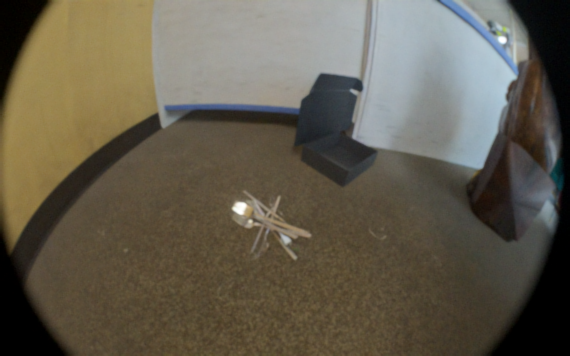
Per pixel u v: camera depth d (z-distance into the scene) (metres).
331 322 0.216
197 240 0.346
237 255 0.328
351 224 0.409
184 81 0.749
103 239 0.278
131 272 0.240
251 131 0.849
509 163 0.227
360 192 0.513
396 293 0.244
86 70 0.301
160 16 0.537
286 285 0.281
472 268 0.226
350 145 0.716
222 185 0.508
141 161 0.584
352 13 0.504
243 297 0.255
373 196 0.499
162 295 0.224
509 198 0.231
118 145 0.570
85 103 0.348
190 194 0.464
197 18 0.564
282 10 0.539
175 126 0.893
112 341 0.095
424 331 0.151
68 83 0.238
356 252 0.341
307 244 0.361
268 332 0.202
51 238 0.182
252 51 0.656
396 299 0.233
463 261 0.257
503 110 0.274
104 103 0.446
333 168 0.535
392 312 0.211
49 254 0.140
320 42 0.605
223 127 0.882
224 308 0.232
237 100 0.790
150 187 0.468
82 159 0.377
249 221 0.404
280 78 0.715
